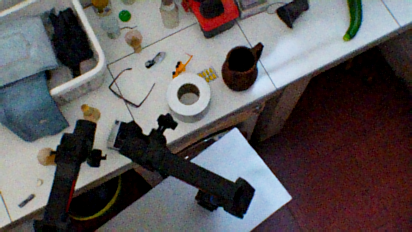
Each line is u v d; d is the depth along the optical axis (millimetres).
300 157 2572
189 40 1769
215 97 1702
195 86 1614
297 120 2631
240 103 1692
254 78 1620
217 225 1551
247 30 1772
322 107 2647
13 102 1485
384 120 2614
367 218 2472
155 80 1729
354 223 2467
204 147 1922
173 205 1574
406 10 1769
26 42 1505
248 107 1717
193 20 1791
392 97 2649
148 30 1786
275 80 1712
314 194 2514
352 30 1716
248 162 1605
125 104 1707
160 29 1786
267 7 1770
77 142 1297
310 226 2470
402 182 2517
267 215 1554
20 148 1675
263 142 2603
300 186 2528
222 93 1705
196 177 1171
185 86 1632
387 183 2518
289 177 2544
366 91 2664
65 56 1609
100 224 2511
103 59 1522
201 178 1169
